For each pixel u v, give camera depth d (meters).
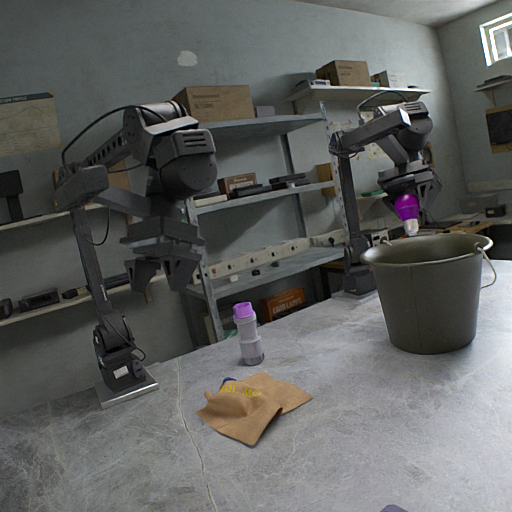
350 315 1.217
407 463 0.527
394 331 0.897
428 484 0.475
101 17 1.846
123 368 0.938
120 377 0.933
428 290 0.788
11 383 1.729
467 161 3.512
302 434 0.664
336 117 2.699
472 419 0.584
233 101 1.856
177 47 2.081
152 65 2.017
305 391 0.816
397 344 0.904
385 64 2.952
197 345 2.216
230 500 0.527
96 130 1.895
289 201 2.526
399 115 0.584
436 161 3.328
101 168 0.390
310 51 2.560
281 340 1.133
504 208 2.897
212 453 0.653
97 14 1.834
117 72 1.922
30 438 0.776
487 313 0.980
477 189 3.471
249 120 1.827
